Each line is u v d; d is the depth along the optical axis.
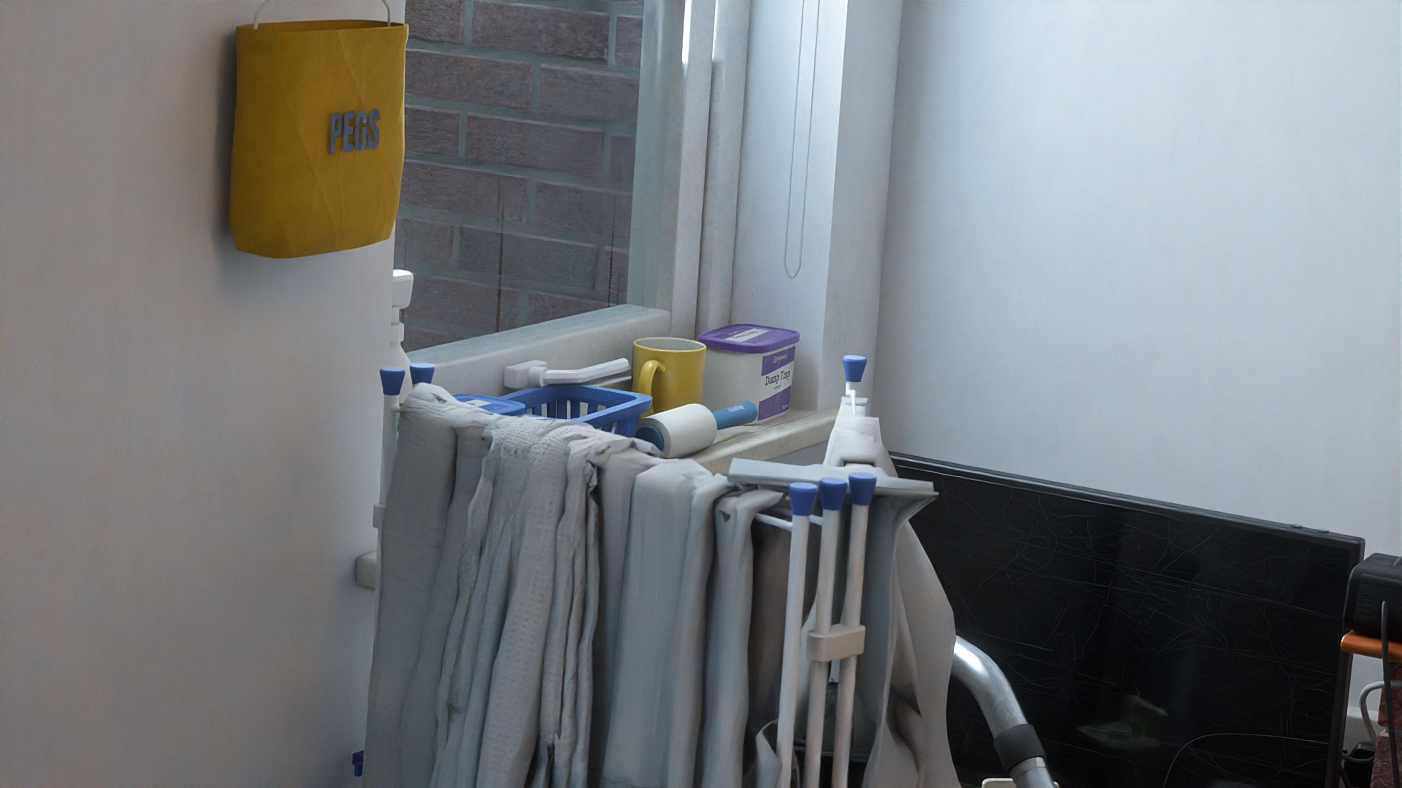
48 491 2.389
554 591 2.498
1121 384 3.491
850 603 2.406
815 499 2.345
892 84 3.573
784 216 3.521
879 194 3.589
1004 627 3.422
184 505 2.540
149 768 2.554
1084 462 3.528
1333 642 3.229
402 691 2.651
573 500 2.486
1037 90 3.492
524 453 2.536
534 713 2.511
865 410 2.811
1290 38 3.333
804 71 3.482
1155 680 3.339
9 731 2.393
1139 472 3.495
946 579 3.451
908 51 3.567
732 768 2.386
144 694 2.533
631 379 3.366
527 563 2.510
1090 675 3.377
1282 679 3.264
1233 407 3.427
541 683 2.510
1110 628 3.357
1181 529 3.298
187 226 2.487
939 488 3.439
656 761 2.452
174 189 2.465
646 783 2.455
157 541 2.516
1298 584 3.240
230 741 2.647
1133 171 3.447
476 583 2.557
